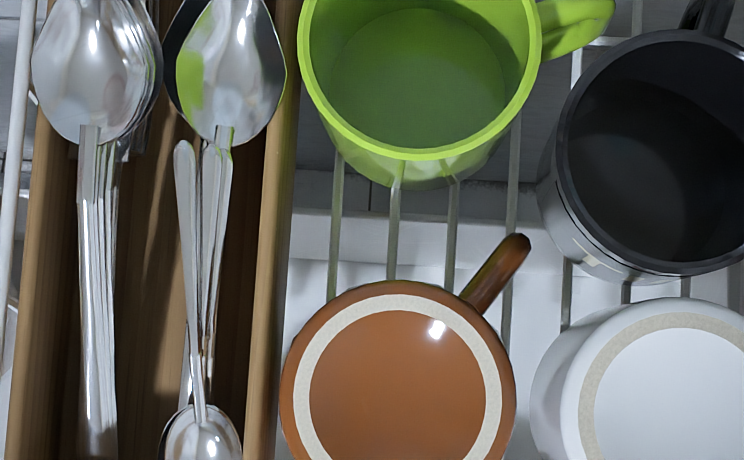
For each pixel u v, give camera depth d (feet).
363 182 3.001
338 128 1.483
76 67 1.545
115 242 1.735
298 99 1.780
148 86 1.583
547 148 1.608
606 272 1.633
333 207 1.795
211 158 1.562
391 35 1.792
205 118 1.606
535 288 2.227
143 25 1.607
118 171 1.742
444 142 1.772
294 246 2.158
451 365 1.458
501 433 1.441
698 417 1.443
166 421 1.740
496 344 1.456
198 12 1.627
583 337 1.501
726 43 1.479
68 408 1.746
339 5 1.626
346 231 2.039
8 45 2.389
